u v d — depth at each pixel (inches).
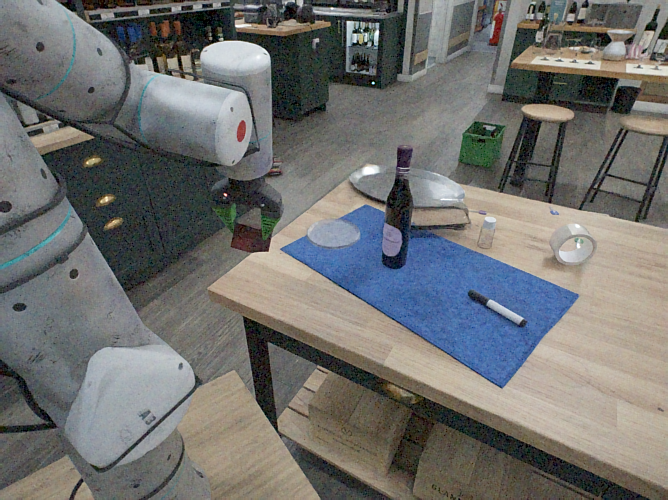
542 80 120.28
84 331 13.27
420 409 35.24
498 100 216.44
